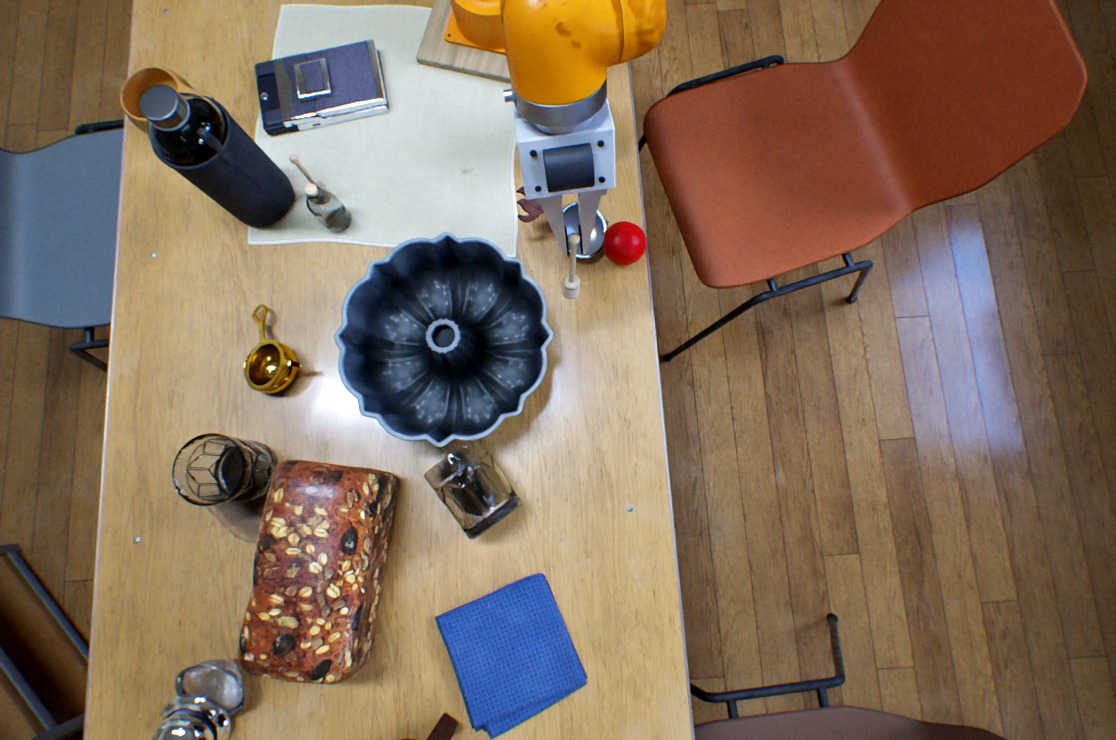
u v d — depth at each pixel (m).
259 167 0.812
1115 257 1.611
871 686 1.445
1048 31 0.903
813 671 1.454
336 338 0.783
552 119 0.512
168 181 0.933
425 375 0.857
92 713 0.802
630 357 0.866
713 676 1.458
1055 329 1.582
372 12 0.974
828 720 1.035
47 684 1.434
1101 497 1.506
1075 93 0.888
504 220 0.906
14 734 1.238
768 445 1.550
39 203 1.247
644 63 1.748
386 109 0.934
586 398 0.858
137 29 0.982
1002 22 0.958
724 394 1.575
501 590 0.808
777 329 1.601
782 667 1.457
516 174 0.920
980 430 1.542
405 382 0.860
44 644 1.450
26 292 1.211
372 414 0.763
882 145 1.207
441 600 0.815
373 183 0.922
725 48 1.749
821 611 1.477
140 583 0.830
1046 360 1.568
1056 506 1.505
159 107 0.683
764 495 1.528
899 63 1.138
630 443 0.845
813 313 1.606
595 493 0.834
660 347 1.601
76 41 1.811
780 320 1.606
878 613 1.473
